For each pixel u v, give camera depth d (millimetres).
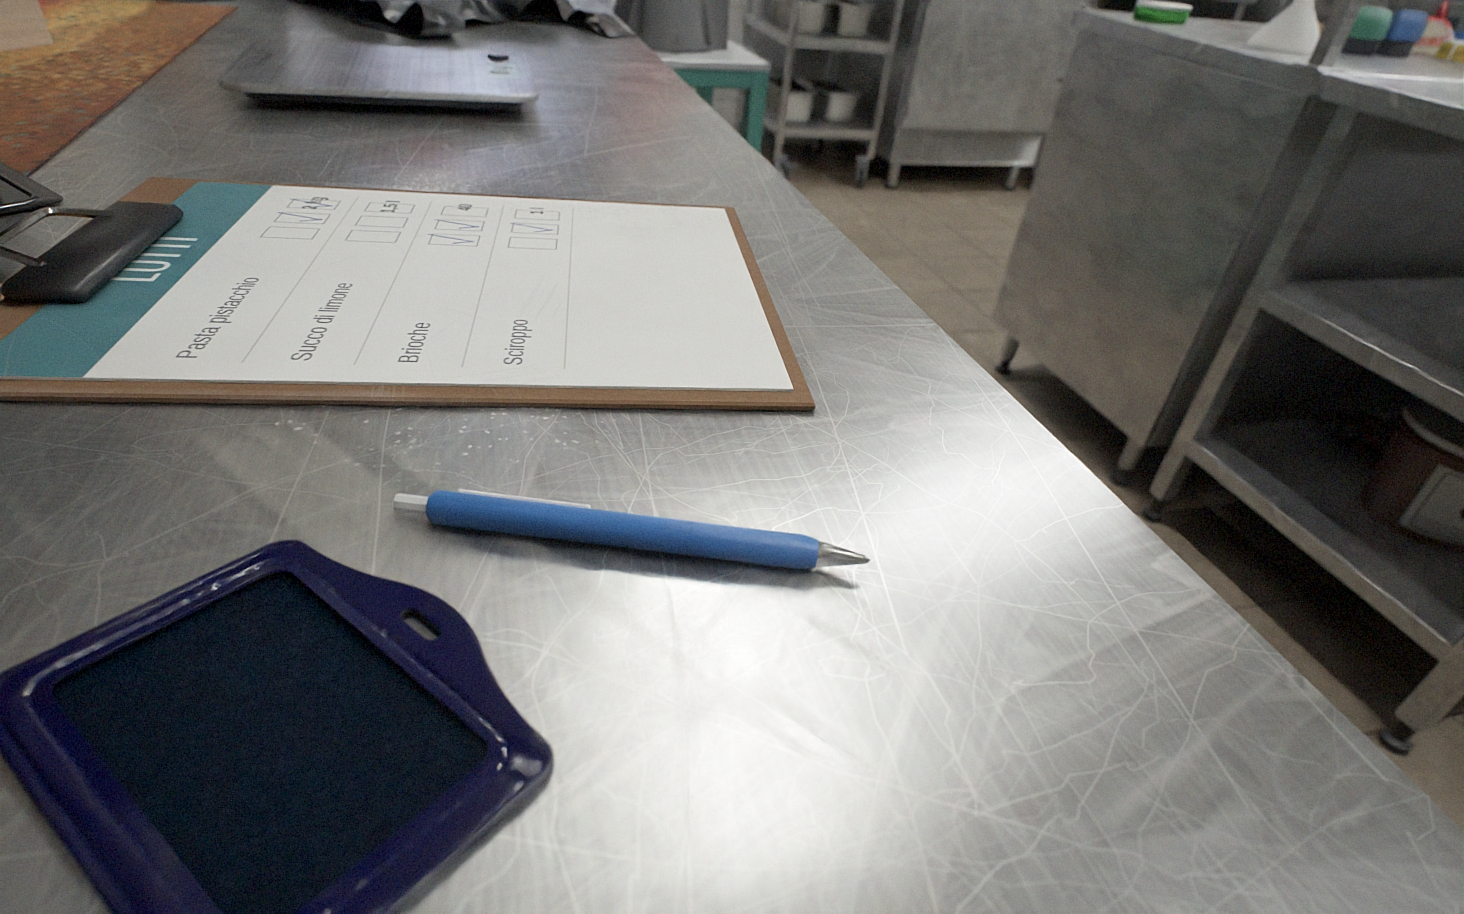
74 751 170
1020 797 187
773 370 330
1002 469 296
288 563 220
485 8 966
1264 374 1774
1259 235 1542
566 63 818
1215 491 1956
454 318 341
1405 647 1575
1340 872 179
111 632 195
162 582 215
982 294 2820
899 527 263
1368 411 1950
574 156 562
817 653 216
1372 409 1949
